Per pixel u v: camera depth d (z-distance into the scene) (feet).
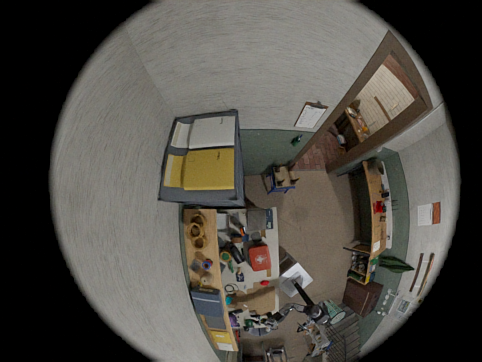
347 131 6.998
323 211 6.147
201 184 1.497
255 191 6.242
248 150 3.680
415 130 1.312
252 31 0.644
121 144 0.756
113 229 0.584
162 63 0.771
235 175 1.647
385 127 2.338
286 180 4.725
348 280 4.735
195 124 1.735
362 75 0.899
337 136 7.449
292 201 6.210
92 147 0.355
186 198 1.526
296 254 5.492
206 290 1.766
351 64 0.814
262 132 2.790
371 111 4.310
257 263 2.935
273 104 1.913
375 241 3.411
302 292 2.846
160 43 0.467
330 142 7.399
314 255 5.485
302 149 3.674
